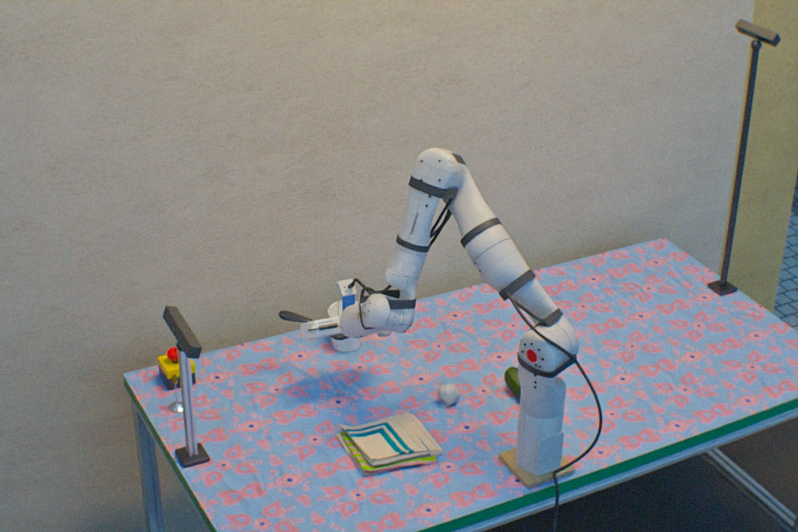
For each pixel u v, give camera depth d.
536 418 2.614
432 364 3.068
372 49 3.058
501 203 3.449
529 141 3.399
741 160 3.200
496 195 3.429
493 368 3.055
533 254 3.583
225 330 3.226
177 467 2.714
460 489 2.657
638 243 3.754
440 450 2.768
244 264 3.165
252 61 2.929
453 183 2.623
